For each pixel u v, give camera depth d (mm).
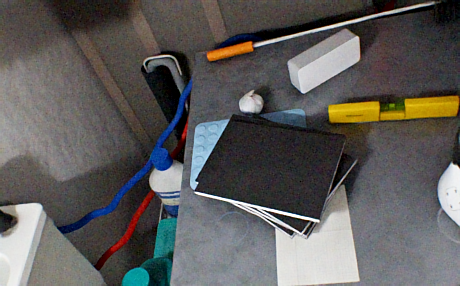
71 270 986
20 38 1043
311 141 818
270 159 816
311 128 912
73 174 1189
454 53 937
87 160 1266
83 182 1231
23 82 1035
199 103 1036
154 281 958
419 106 834
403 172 801
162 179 1198
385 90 923
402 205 765
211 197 809
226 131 883
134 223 1270
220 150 858
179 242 829
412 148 826
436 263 693
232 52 1084
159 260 1049
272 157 818
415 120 861
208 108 1019
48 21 1165
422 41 980
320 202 739
